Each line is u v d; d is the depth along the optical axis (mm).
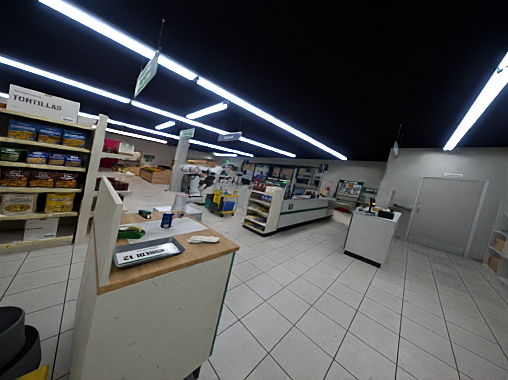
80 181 2171
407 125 2762
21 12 1471
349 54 1442
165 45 1641
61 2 1245
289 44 1423
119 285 529
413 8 1020
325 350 1095
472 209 3330
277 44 1440
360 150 5064
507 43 1158
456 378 1032
